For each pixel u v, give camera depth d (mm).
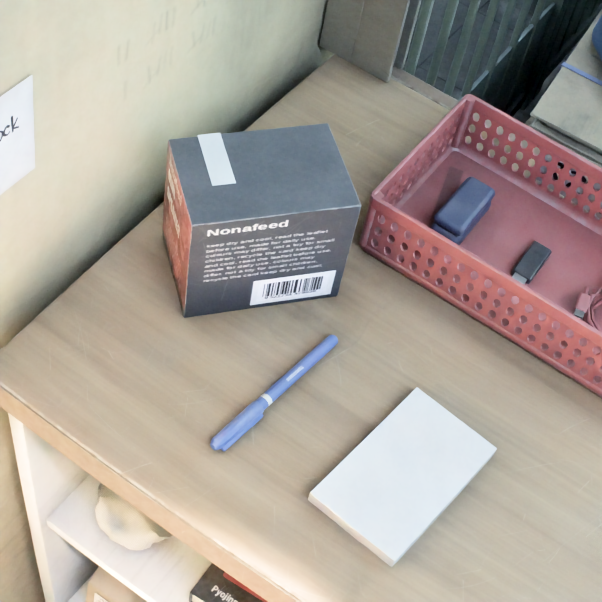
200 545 792
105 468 803
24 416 836
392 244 925
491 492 829
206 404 843
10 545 1144
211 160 838
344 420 851
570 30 2497
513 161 1014
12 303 869
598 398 895
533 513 822
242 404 847
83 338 864
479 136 1019
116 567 1063
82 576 1294
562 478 844
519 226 995
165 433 823
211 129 1015
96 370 848
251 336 887
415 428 841
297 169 845
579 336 862
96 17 745
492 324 915
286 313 905
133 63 825
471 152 1038
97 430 816
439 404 857
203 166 834
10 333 893
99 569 1245
